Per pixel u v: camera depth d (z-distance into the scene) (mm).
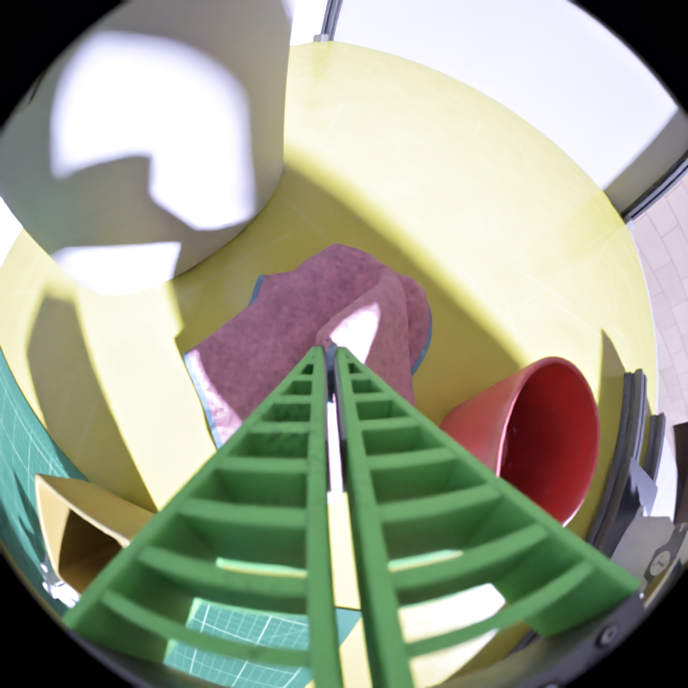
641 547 93
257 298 185
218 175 142
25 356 133
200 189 139
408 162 287
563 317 264
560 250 305
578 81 257
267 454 56
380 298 152
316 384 72
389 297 158
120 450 147
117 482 138
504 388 125
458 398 209
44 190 51
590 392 124
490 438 111
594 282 311
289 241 222
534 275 272
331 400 92
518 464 177
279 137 184
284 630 122
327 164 260
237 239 215
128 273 155
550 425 158
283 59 109
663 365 1160
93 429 144
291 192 240
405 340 178
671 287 753
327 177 254
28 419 115
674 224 490
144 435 156
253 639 111
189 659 73
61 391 142
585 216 383
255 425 55
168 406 167
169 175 111
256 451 55
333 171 258
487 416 123
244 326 176
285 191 239
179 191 127
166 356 177
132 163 85
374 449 57
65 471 120
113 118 53
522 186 336
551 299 267
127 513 96
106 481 135
